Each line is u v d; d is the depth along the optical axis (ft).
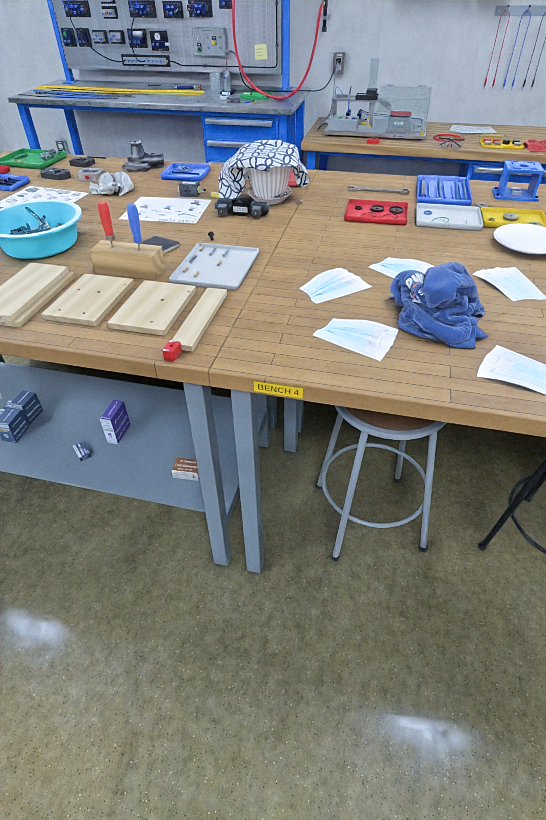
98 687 4.843
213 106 9.598
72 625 5.292
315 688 4.805
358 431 7.337
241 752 4.432
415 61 10.137
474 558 5.793
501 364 3.631
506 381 3.535
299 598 5.471
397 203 5.873
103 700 4.758
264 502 6.426
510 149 9.111
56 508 6.409
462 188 6.305
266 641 5.138
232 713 4.659
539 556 5.798
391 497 6.451
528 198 5.965
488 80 10.052
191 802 4.178
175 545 5.983
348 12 9.883
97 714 4.671
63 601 5.490
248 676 4.894
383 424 4.537
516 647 5.054
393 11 9.706
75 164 7.202
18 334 4.070
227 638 5.167
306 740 4.491
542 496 6.424
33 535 6.118
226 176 5.925
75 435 6.391
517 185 6.379
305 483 6.642
